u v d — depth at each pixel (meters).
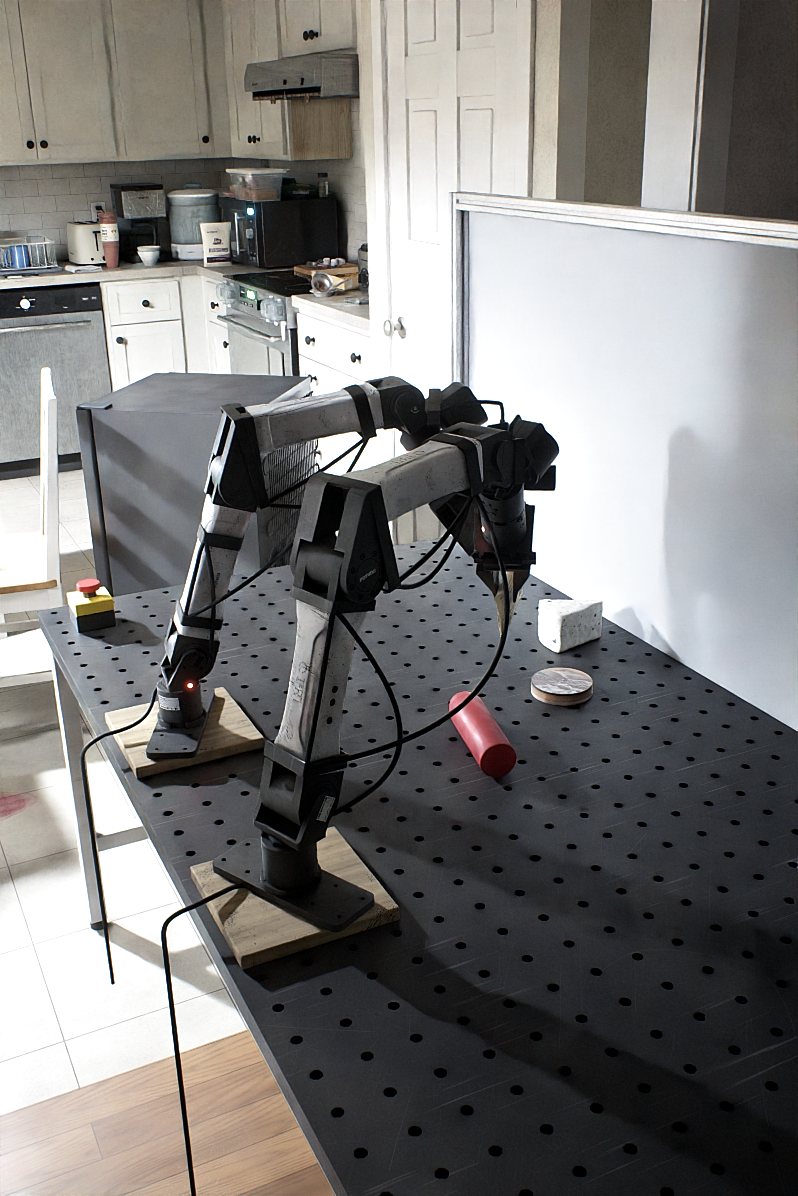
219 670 1.947
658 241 1.794
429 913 1.342
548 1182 1.001
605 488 2.040
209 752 1.666
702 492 1.808
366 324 3.945
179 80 5.506
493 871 1.422
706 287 1.717
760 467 1.683
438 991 1.234
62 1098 2.020
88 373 5.469
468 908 1.349
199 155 5.669
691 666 1.913
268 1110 1.986
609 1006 1.197
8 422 5.383
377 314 3.769
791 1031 1.159
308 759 1.274
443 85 3.145
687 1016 1.181
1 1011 2.222
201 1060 2.095
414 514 3.813
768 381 1.638
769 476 1.670
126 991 2.265
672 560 1.907
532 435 1.459
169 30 5.416
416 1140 1.046
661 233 1.785
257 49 5.160
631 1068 1.119
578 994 1.214
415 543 2.504
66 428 5.508
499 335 2.266
